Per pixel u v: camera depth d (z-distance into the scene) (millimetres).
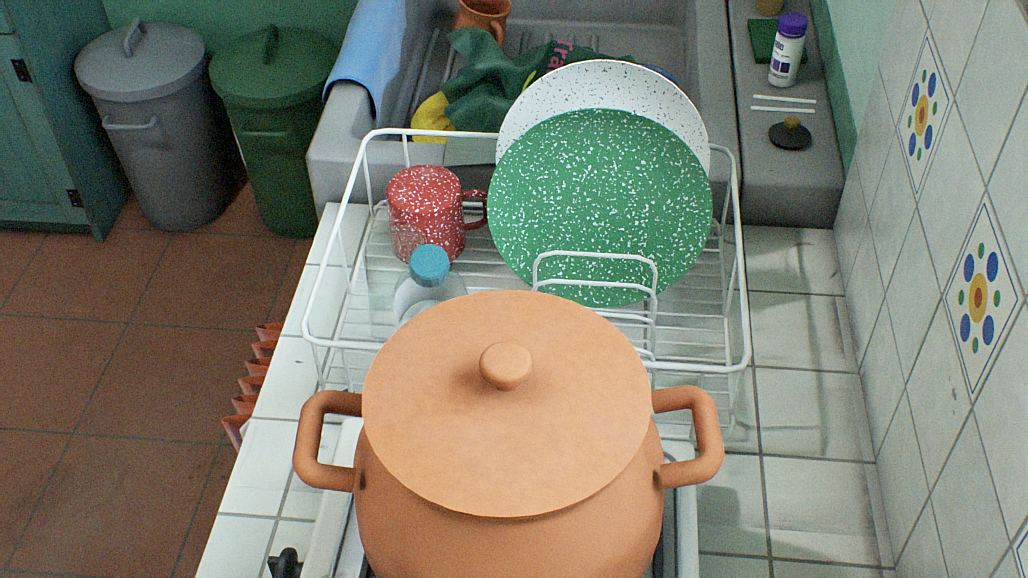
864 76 1096
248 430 978
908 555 828
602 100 1030
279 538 895
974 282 719
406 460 597
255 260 2371
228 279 2328
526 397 619
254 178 2314
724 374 1018
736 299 1091
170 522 1878
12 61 2051
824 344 1044
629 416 617
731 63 1311
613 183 993
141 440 2011
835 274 1115
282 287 2307
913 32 899
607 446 600
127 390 2101
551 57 1446
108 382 2117
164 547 1842
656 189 991
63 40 2192
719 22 1374
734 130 1203
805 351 1038
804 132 1183
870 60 1075
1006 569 638
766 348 1041
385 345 663
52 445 2006
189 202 2386
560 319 671
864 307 1006
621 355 651
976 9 748
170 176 2315
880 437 926
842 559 872
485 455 593
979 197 720
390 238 1169
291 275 2334
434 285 807
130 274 2345
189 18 2359
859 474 932
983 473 683
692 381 1012
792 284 1105
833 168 1150
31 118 2151
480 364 611
